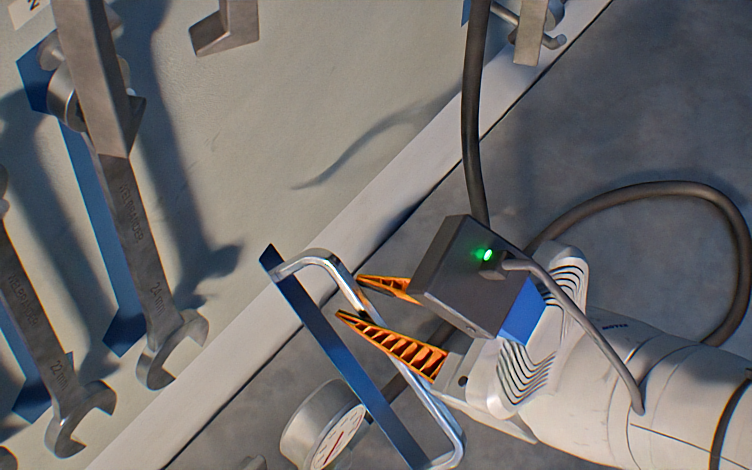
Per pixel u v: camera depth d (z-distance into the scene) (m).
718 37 1.285
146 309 0.735
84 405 0.729
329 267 0.811
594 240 1.154
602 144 1.211
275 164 0.841
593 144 1.211
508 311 0.611
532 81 1.255
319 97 0.839
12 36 0.557
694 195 1.175
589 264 1.141
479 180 1.010
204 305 0.872
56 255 0.684
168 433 1.006
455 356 0.737
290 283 0.830
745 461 0.565
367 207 1.084
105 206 0.698
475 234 0.609
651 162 1.201
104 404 0.748
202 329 0.799
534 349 0.638
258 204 0.853
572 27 1.264
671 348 0.636
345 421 0.916
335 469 0.975
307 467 0.910
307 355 1.086
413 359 0.759
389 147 0.985
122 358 0.815
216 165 0.776
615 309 1.117
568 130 1.219
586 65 1.261
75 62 0.433
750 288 1.118
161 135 0.705
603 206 1.164
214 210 0.807
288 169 0.861
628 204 1.176
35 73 0.584
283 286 0.821
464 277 0.604
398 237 1.151
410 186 1.140
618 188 1.173
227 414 1.055
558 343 0.652
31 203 0.638
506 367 0.631
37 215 0.648
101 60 0.431
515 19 0.967
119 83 0.454
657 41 1.280
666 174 1.195
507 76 1.187
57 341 0.672
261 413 1.056
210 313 0.887
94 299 0.744
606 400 0.635
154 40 0.649
